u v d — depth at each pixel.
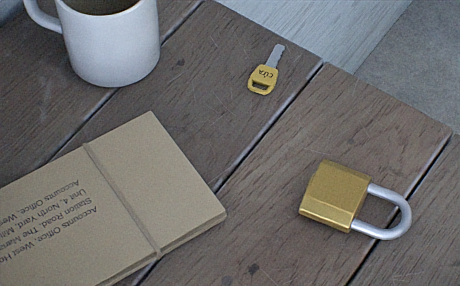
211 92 0.850
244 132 0.827
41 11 0.856
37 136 0.822
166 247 0.757
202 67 0.865
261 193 0.794
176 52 0.874
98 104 0.842
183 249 0.765
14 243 0.751
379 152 0.818
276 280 0.751
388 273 0.756
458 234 0.776
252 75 0.856
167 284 0.748
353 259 0.762
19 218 0.763
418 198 0.794
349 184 0.777
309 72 0.864
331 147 0.820
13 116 0.833
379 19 1.921
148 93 0.849
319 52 1.711
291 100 0.851
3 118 0.832
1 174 0.801
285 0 1.466
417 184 0.811
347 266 0.759
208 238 0.771
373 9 1.857
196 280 0.750
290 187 0.798
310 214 0.770
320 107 0.843
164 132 0.810
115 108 0.839
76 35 0.802
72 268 0.740
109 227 0.760
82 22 0.783
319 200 0.768
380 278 0.754
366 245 0.769
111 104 0.842
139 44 0.818
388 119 0.837
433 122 0.836
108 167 0.790
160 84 0.854
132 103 0.843
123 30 0.793
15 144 0.817
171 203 0.772
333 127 0.832
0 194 0.775
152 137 0.807
